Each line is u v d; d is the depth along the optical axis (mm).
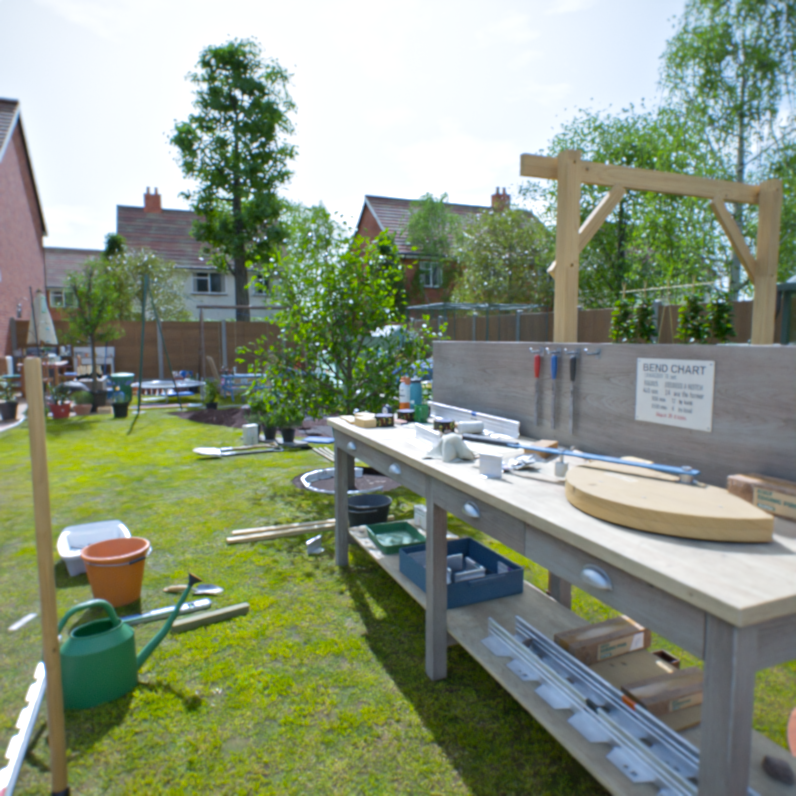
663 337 9141
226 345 17628
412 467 2370
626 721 1710
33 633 2650
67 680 2101
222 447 7116
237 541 3808
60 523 4233
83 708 2111
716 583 1118
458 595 2438
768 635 1118
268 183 19565
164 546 3743
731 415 1769
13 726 2020
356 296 5175
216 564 3435
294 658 2444
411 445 2547
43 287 20574
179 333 17103
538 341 12099
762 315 3040
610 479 1676
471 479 1938
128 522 4240
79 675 2101
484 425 2970
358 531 3405
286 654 2458
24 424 9073
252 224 19193
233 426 8808
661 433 2016
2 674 2326
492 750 1897
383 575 3290
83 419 9571
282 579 3223
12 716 2068
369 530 3270
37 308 13466
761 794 1444
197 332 17293
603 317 10336
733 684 1073
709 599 1075
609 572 1354
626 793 1448
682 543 1334
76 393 10755
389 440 2671
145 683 2271
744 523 1318
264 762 1839
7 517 4355
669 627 1200
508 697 2175
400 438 2723
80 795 1715
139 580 2985
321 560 3498
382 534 3340
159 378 16966
